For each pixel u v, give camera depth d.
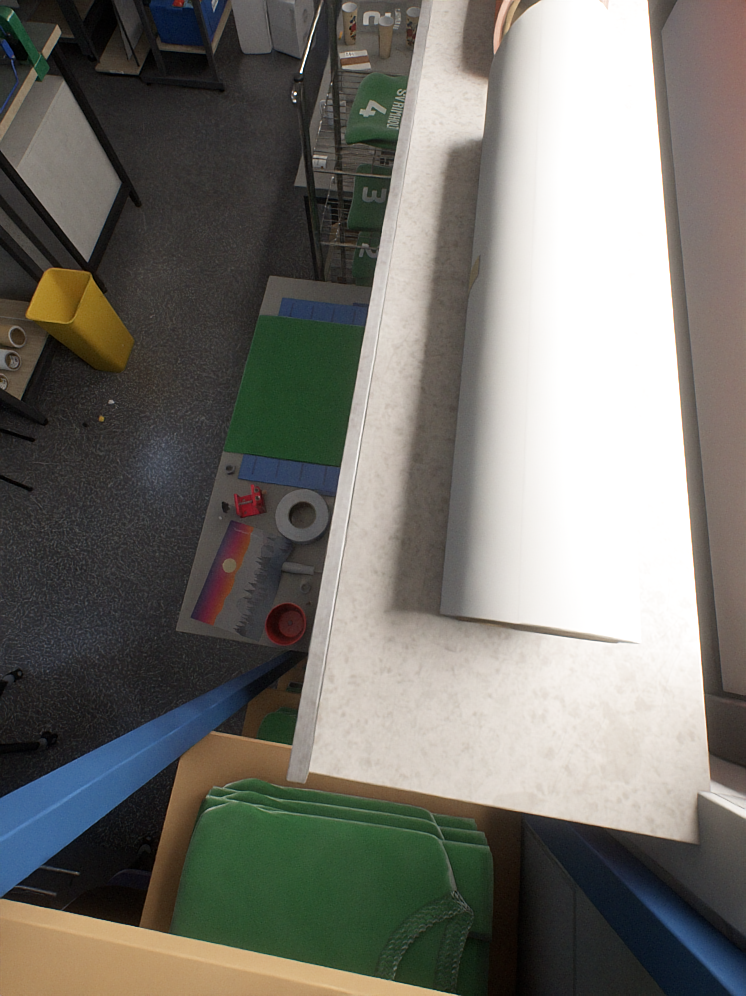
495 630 0.292
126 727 1.889
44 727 1.893
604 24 0.330
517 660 0.286
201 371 2.428
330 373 1.372
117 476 2.244
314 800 0.508
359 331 1.419
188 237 2.725
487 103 0.370
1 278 2.390
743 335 0.442
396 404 0.345
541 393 0.231
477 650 0.288
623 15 0.490
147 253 2.691
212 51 2.929
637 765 0.267
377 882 0.431
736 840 0.232
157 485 2.226
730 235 0.481
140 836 1.767
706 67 0.567
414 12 1.902
